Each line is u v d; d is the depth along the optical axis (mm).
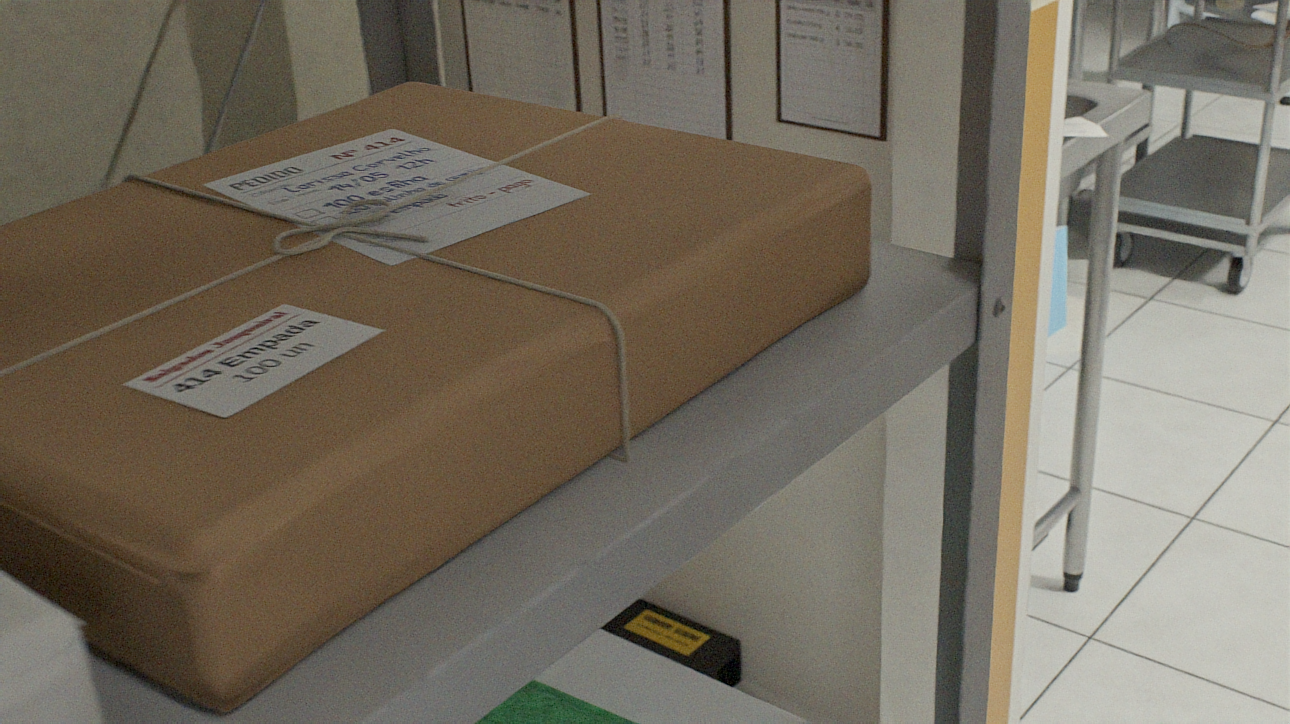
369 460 481
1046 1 1721
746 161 701
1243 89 3515
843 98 1971
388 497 488
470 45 2358
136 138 852
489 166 707
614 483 572
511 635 501
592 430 565
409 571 505
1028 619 2620
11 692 394
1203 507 2909
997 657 2093
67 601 481
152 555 440
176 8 852
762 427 605
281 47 914
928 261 747
